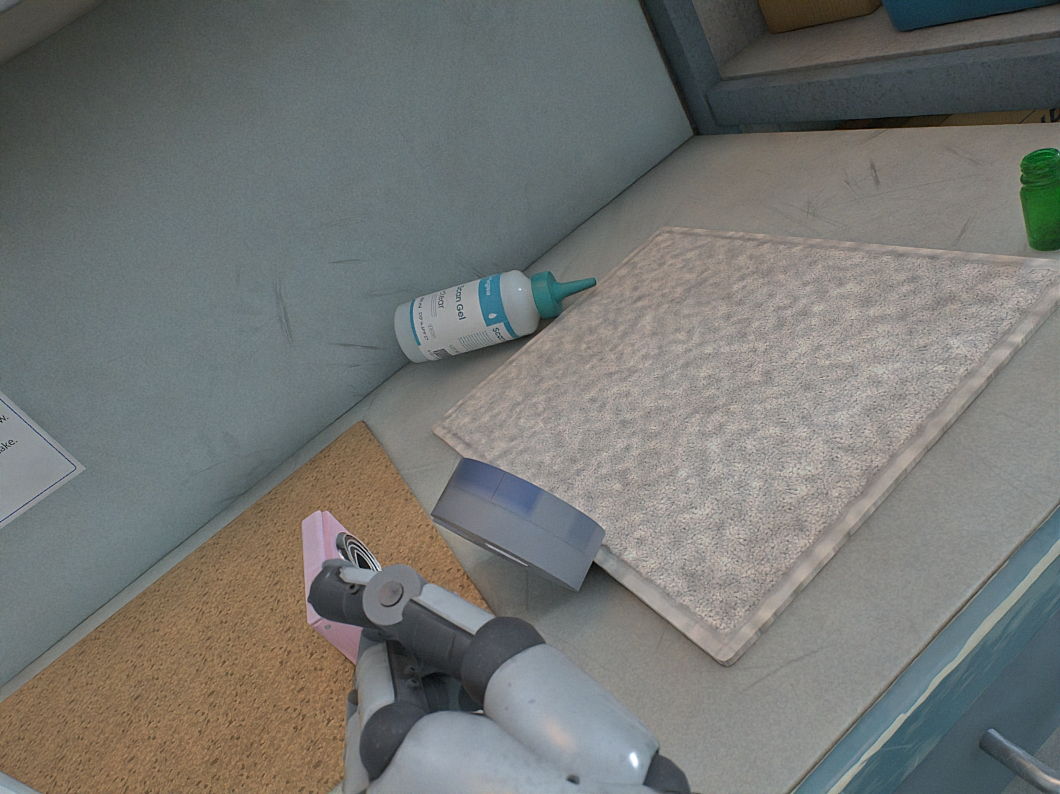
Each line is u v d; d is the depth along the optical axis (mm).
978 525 284
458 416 556
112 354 581
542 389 524
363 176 629
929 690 250
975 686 263
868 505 312
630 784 121
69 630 626
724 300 490
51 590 610
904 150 527
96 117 533
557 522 321
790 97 646
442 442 548
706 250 556
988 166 460
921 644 262
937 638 261
